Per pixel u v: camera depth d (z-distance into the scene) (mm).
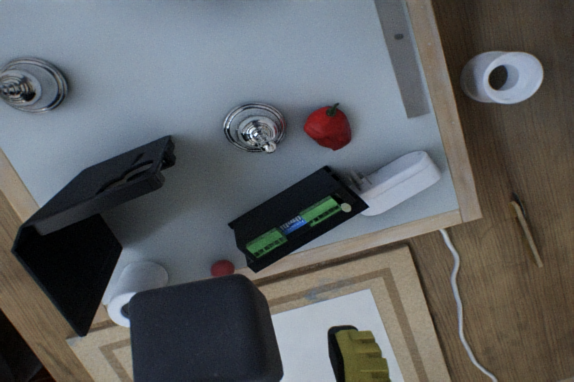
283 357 643
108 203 293
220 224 486
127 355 616
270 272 512
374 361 201
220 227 487
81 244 387
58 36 406
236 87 438
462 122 563
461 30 524
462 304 660
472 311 667
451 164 490
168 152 363
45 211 304
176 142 450
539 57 545
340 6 422
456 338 681
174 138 449
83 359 611
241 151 460
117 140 443
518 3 521
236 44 424
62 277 333
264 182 474
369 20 429
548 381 732
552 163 596
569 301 679
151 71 425
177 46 420
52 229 294
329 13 424
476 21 523
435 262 630
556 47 543
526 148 585
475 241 625
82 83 422
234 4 412
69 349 617
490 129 571
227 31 420
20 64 401
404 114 465
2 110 423
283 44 429
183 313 91
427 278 638
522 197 609
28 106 406
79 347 604
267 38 425
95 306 360
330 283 610
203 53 424
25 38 404
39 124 431
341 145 459
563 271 659
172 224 480
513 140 579
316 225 415
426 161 448
